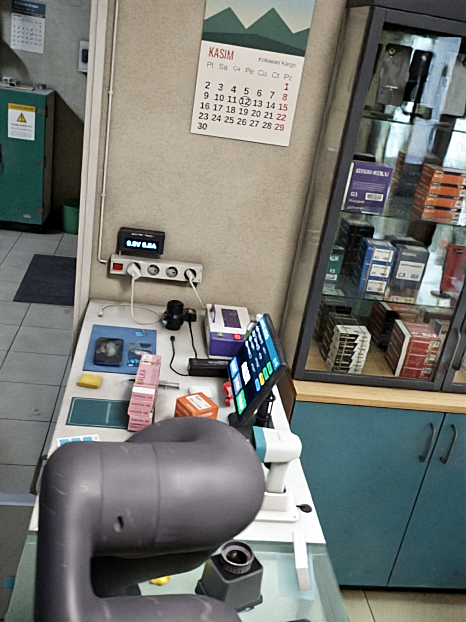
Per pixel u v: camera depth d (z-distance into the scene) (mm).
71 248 5264
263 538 1200
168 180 1950
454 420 2011
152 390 1416
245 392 1406
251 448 520
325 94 1890
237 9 1765
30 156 5127
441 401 1996
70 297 4361
